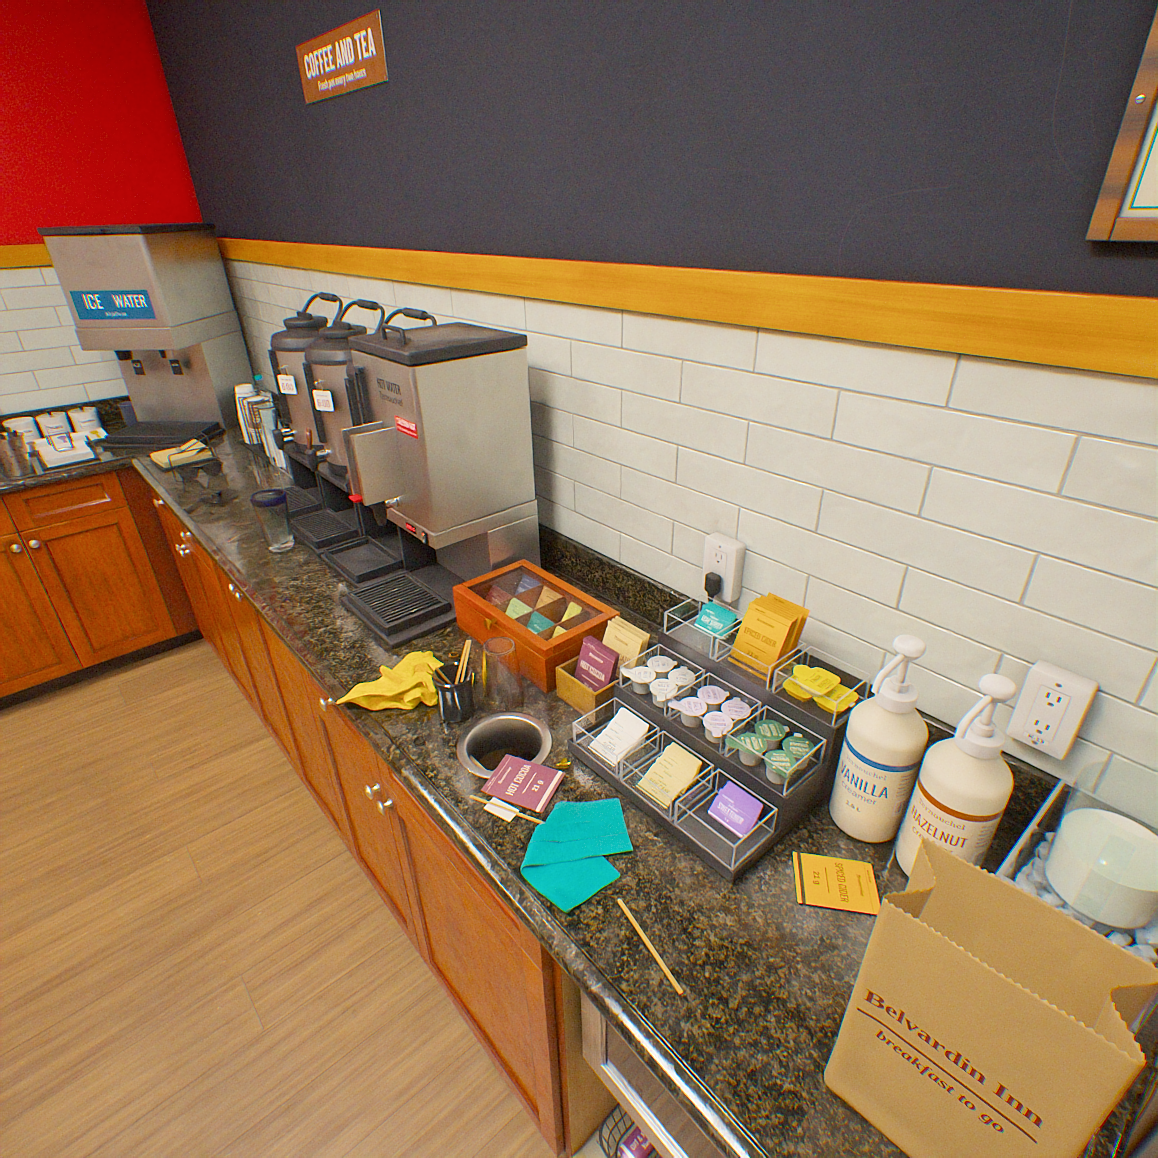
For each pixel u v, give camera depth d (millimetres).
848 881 906
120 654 2808
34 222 2616
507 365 1346
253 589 1659
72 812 2212
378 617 1456
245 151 2358
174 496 2199
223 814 2193
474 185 1472
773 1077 710
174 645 3027
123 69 2627
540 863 935
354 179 1854
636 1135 1297
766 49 909
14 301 2654
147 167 2779
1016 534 868
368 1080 1515
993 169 765
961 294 813
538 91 1241
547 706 1242
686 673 1145
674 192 1093
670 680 1126
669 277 1133
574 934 853
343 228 1998
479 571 1560
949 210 811
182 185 2876
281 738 2241
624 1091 1029
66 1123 1455
